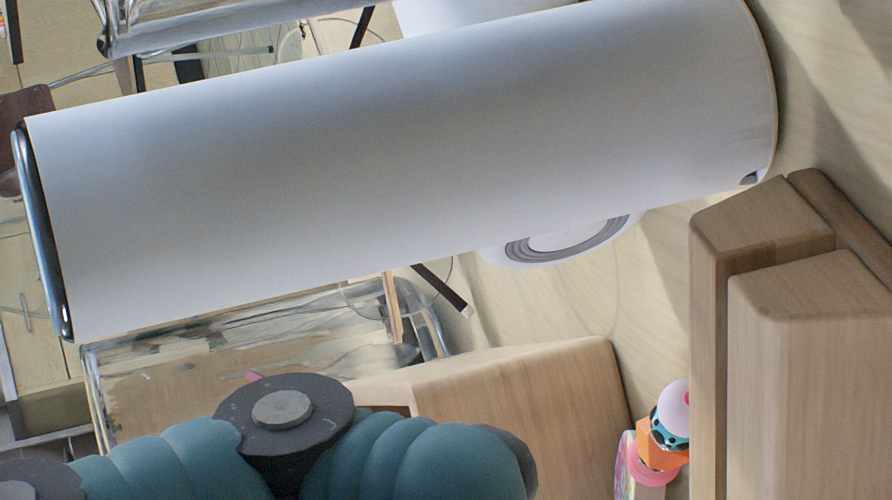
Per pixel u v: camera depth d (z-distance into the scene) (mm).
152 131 409
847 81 405
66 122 412
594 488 592
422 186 418
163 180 405
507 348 686
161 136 409
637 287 566
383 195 416
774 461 400
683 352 540
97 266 403
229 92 418
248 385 169
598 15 436
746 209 414
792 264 396
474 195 422
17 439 7305
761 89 433
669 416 516
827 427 395
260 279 418
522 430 589
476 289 752
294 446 160
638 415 592
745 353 395
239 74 426
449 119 418
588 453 593
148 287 409
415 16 543
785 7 426
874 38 388
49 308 432
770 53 439
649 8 437
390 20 789
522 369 591
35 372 6872
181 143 408
